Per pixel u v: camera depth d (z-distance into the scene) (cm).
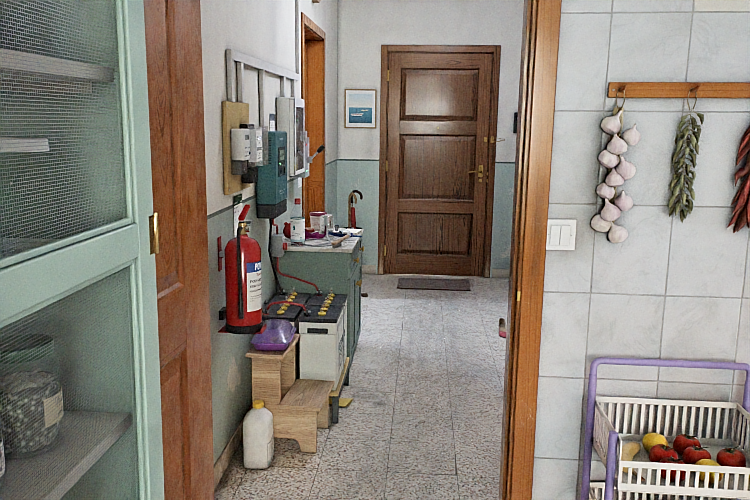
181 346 193.7
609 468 176.6
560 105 190.7
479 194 673.3
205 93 266.0
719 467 172.3
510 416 209.1
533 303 199.5
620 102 189.4
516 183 201.8
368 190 680.4
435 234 683.6
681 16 184.6
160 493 102.2
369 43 655.8
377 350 464.9
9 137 94.3
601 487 205.7
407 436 339.4
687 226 194.1
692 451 185.9
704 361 194.3
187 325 197.4
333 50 629.9
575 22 186.6
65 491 82.2
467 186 673.1
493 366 438.0
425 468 308.7
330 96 617.8
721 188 191.6
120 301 97.3
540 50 187.2
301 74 468.5
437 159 670.6
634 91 187.1
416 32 651.0
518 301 201.1
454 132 664.6
